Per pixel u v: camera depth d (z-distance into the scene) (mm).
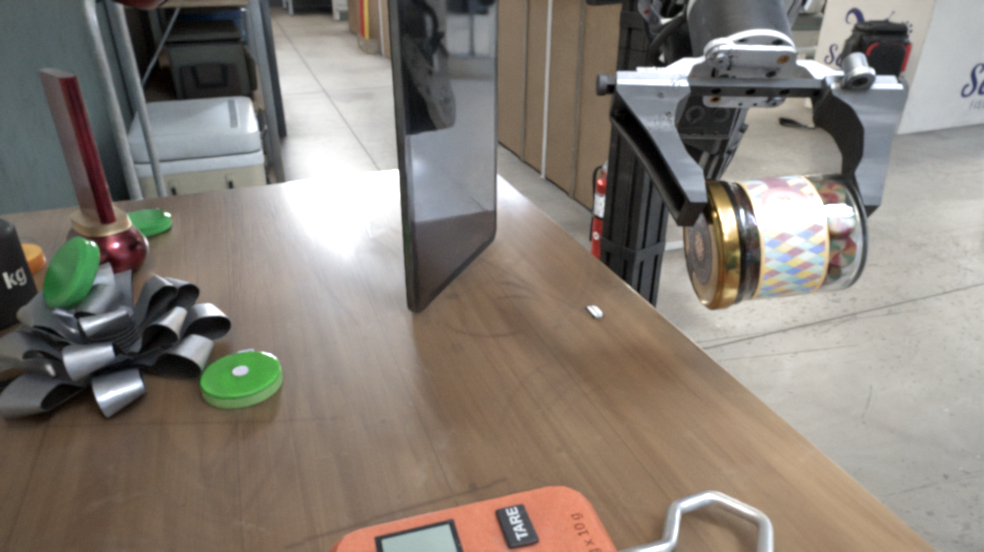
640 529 332
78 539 327
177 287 466
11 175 1002
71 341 427
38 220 677
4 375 445
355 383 437
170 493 353
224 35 2256
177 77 2261
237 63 2307
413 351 470
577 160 3072
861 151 359
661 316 513
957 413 1796
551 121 3265
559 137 3210
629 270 875
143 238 574
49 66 1311
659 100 371
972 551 1402
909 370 1968
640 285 894
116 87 1997
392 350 471
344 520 337
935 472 1602
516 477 363
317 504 346
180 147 1576
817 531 331
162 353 429
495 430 397
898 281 2460
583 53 2862
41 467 370
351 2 7826
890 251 2686
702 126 474
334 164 3654
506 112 3801
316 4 10762
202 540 326
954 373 1956
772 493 353
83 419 405
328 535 329
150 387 433
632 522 336
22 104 1109
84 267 430
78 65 1557
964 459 1642
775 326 2182
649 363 458
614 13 2585
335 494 352
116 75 2032
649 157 382
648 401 421
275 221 676
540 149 3441
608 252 906
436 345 477
